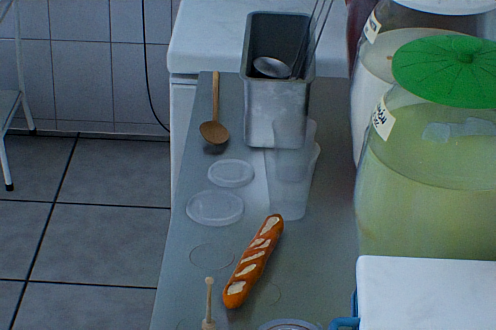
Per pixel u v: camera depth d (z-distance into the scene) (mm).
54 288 3111
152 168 3660
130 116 3808
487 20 2390
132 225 3382
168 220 3410
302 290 1775
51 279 3145
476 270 1446
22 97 3722
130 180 3595
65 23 3637
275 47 2351
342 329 1696
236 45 2478
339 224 1934
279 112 2098
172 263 1826
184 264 1825
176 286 1775
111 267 3201
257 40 2344
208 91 2334
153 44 3664
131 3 3589
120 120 3818
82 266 3201
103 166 3663
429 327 1347
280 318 1715
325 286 1785
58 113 3815
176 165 2592
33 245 3280
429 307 1379
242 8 2650
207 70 2460
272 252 1860
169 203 3489
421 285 1417
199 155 2116
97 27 3639
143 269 3198
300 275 1808
